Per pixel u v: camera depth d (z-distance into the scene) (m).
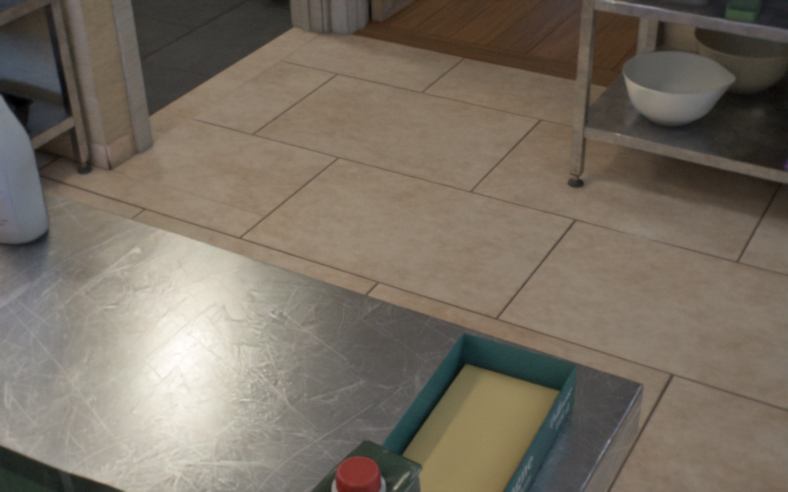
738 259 2.664
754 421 2.191
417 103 3.399
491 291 2.574
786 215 2.817
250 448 0.870
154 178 3.051
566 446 0.863
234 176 3.050
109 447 0.874
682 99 2.730
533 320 2.480
